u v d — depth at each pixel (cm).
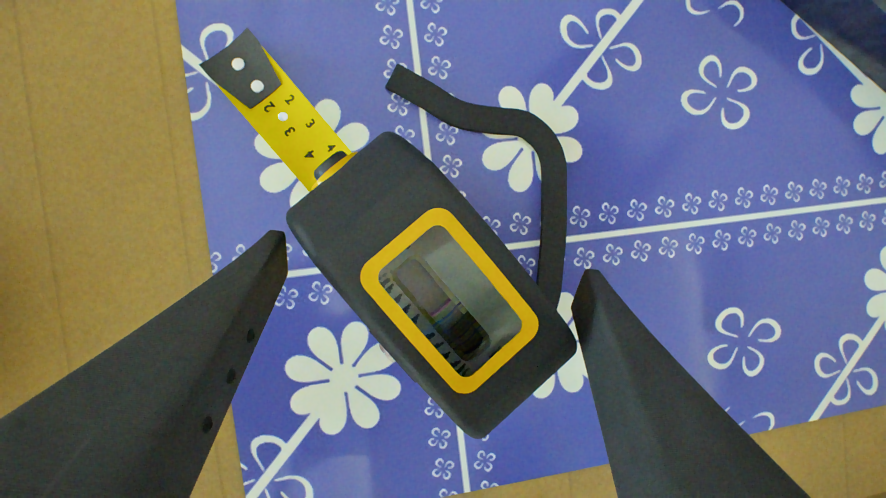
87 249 15.9
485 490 18.3
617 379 9.5
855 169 20.2
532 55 17.9
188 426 7.5
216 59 15.4
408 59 17.2
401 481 17.7
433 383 10.3
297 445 17.1
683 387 9.1
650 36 18.6
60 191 15.7
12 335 15.7
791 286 20.0
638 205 18.8
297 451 17.1
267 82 15.7
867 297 20.6
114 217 16.0
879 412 21.0
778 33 19.5
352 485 17.4
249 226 16.6
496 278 10.3
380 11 17.0
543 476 18.6
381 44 17.1
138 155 16.1
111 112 15.9
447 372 10.3
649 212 18.8
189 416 7.5
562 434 18.6
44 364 15.8
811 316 20.2
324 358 17.1
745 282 19.6
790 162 19.7
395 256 10.1
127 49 15.9
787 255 19.9
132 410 7.1
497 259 10.4
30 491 5.9
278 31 16.5
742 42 19.2
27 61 15.4
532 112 18.0
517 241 18.1
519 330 10.6
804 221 19.9
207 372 8.1
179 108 16.2
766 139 19.5
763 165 19.6
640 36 18.5
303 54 16.7
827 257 20.2
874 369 20.8
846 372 20.5
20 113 15.5
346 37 16.9
